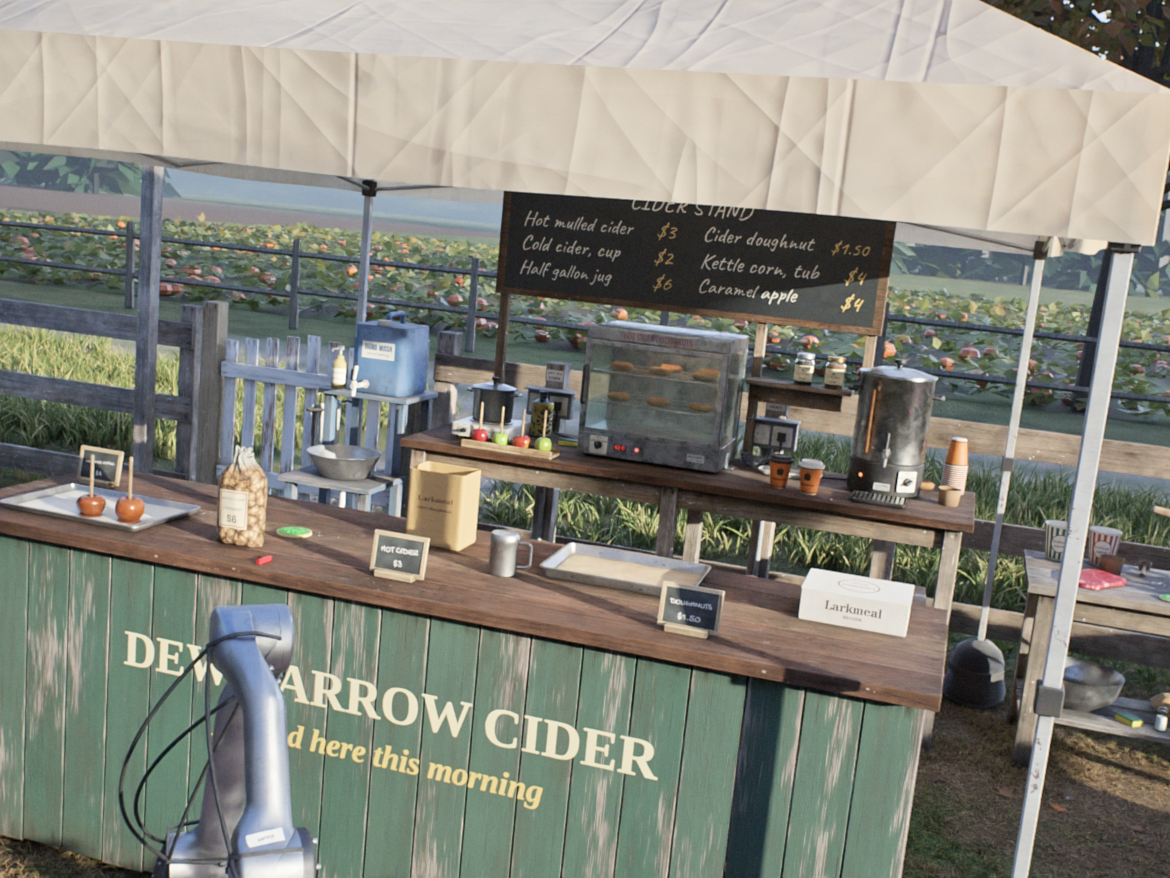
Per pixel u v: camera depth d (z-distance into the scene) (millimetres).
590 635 2773
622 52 2469
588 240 5409
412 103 2504
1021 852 2377
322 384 6746
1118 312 2198
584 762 2870
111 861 3306
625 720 2828
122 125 2723
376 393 5404
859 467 4855
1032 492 9415
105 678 3232
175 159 4415
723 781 2779
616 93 2379
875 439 4798
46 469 7341
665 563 3330
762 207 2347
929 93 2215
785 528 7827
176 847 1403
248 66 2599
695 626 2813
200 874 1403
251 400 6923
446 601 2881
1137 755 4812
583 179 2423
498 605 2888
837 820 2715
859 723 2672
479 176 2480
